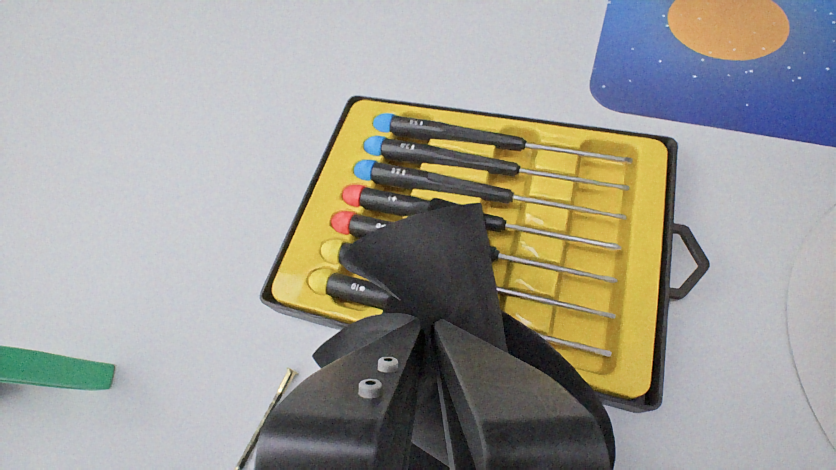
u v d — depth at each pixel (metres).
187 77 0.347
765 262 0.220
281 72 0.334
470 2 0.338
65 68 0.376
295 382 0.227
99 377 0.235
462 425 0.085
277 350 0.236
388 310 0.216
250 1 0.380
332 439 0.067
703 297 0.217
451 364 0.097
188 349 0.244
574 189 0.243
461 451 0.103
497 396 0.078
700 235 0.231
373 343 0.110
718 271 0.222
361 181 0.257
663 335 0.195
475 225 0.198
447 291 0.146
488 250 0.199
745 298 0.214
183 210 0.288
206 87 0.339
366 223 0.239
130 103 0.343
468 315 0.157
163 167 0.308
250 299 0.252
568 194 0.235
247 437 0.219
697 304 0.216
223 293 0.257
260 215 0.277
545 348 0.188
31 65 0.386
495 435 0.067
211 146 0.310
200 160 0.306
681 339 0.210
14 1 0.440
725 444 0.189
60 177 0.318
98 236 0.289
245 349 0.239
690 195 0.242
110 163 0.317
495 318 0.177
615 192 0.247
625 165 0.252
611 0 0.314
